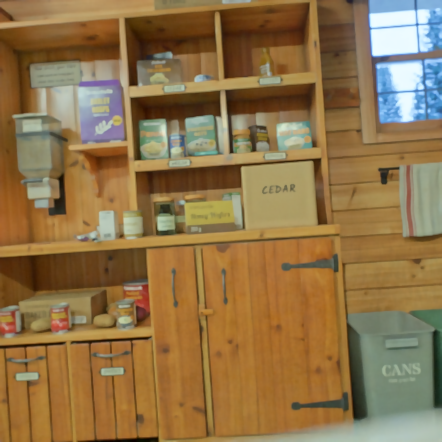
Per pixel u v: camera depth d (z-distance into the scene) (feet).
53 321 5.833
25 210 7.080
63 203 7.162
